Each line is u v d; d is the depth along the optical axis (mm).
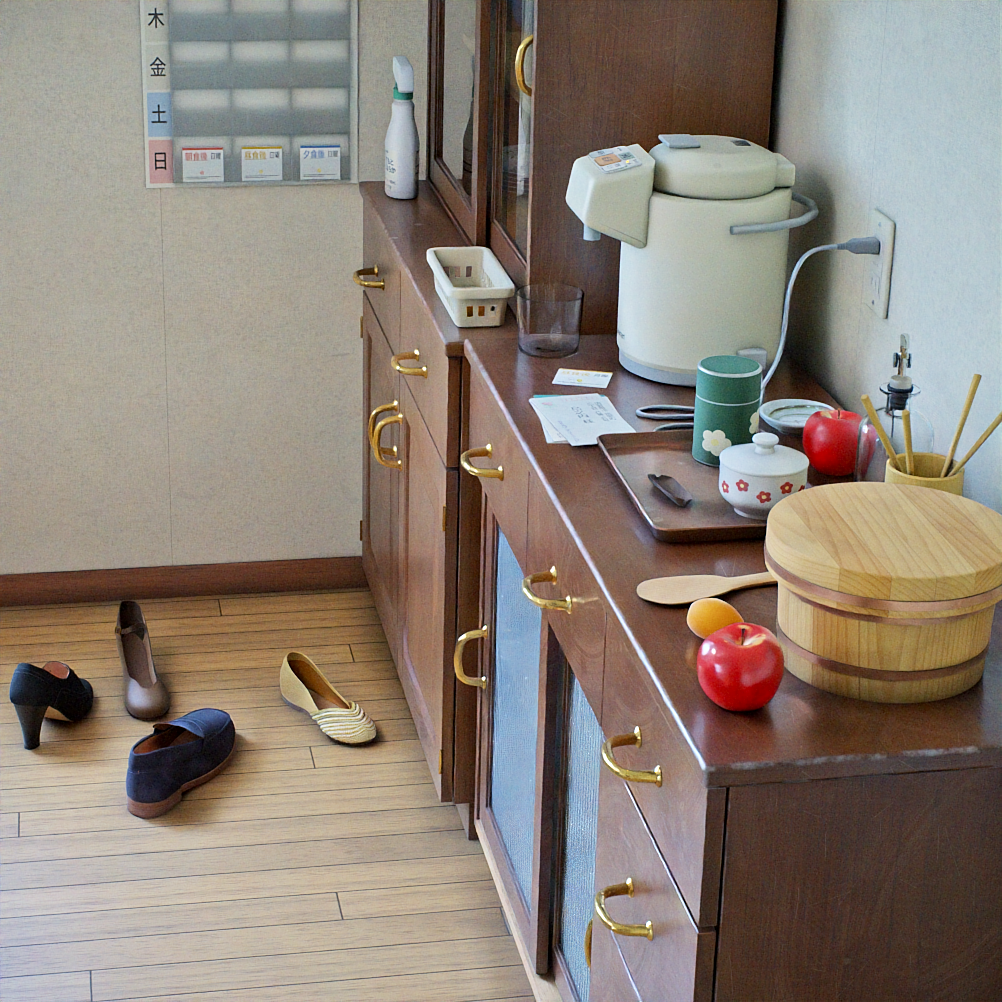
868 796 2040
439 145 3901
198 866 3372
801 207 3046
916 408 2665
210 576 4253
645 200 2855
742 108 3100
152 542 4214
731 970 2082
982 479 2481
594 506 2540
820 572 2071
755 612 2287
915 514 2179
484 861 3406
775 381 2957
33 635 4089
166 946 3174
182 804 3541
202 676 3954
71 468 4131
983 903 2108
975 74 2447
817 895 2069
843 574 2056
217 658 4021
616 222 2859
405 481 3633
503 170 3765
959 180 2505
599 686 2410
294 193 4019
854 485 2245
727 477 2487
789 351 3126
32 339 4028
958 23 2487
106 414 4105
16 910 3249
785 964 2091
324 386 4164
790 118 3074
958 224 2514
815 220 2992
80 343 4048
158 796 3491
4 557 4170
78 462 4129
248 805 3543
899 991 2127
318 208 4038
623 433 2704
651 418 2812
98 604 4219
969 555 2089
